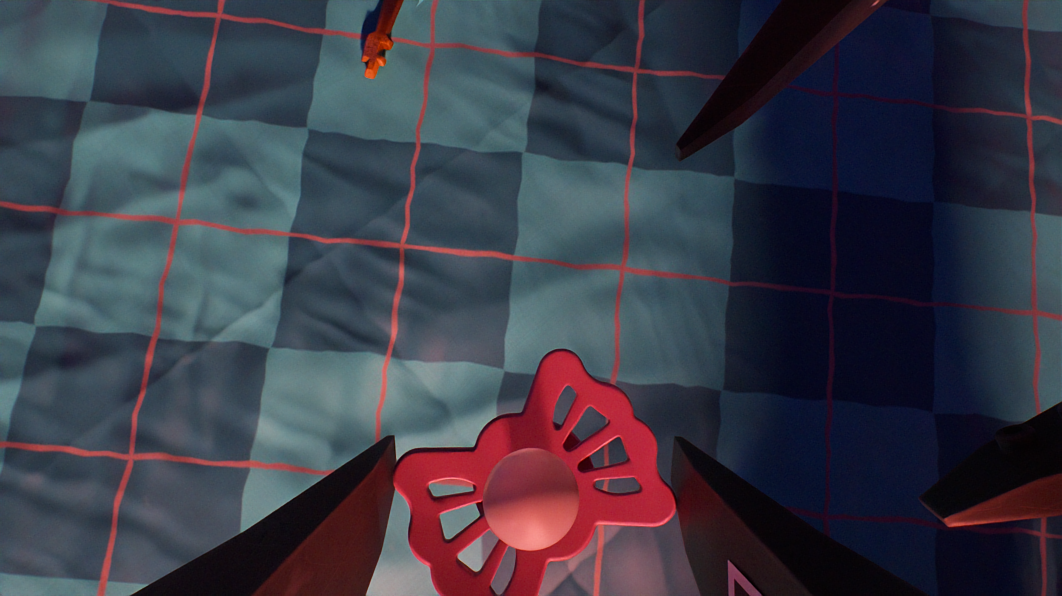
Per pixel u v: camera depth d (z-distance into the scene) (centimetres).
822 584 7.4
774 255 23.6
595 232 23.3
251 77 23.3
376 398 21.7
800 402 22.7
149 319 21.7
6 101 22.6
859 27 25.4
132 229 22.1
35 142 22.4
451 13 24.2
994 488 9.6
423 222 22.8
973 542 22.4
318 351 21.8
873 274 23.7
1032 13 26.0
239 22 23.6
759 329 23.1
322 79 23.5
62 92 22.7
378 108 23.4
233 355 21.7
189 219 22.3
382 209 22.8
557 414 22.1
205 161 22.6
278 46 23.6
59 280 21.7
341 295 22.2
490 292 22.6
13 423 20.8
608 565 21.4
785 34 9.8
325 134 23.1
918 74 25.2
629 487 21.8
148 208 22.3
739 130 24.3
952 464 22.8
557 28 24.4
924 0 25.7
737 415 22.5
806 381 22.9
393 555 21.0
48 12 23.1
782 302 23.3
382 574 20.9
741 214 23.7
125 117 22.7
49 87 22.7
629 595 21.3
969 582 22.1
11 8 23.1
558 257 23.0
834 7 9.6
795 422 22.6
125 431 21.0
